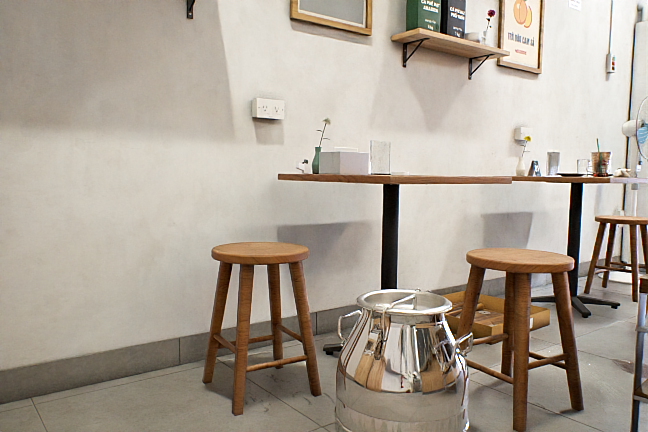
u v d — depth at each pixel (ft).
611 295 10.005
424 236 8.533
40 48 5.030
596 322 8.145
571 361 5.049
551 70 10.426
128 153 5.600
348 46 7.290
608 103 11.952
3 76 4.866
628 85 12.483
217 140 6.209
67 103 5.207
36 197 5.105
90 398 5.202
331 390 5.470
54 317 5.283
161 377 5.753
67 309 5.351
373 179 5.106
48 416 4.812
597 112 11.676
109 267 5.570
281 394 5.355
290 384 5.610
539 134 10.340
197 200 6.114
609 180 7.592
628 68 12.417
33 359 5.196
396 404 4.077
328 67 7.110
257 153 6.548
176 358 6.083
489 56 8.706
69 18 5.161
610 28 11.713
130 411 4.934
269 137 6.635
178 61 5.853
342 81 7.273
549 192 10.723
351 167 5.754
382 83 7.726
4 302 5.008
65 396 5.240
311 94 6.974
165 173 5.860
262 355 6.483
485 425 4.754
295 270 5.246
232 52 6.240
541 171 10.484
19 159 4.994
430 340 4.219
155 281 5.884
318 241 7.230
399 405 4.072
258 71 6.469
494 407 5.124
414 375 4.089
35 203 5.104
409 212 8.278
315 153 6.488
